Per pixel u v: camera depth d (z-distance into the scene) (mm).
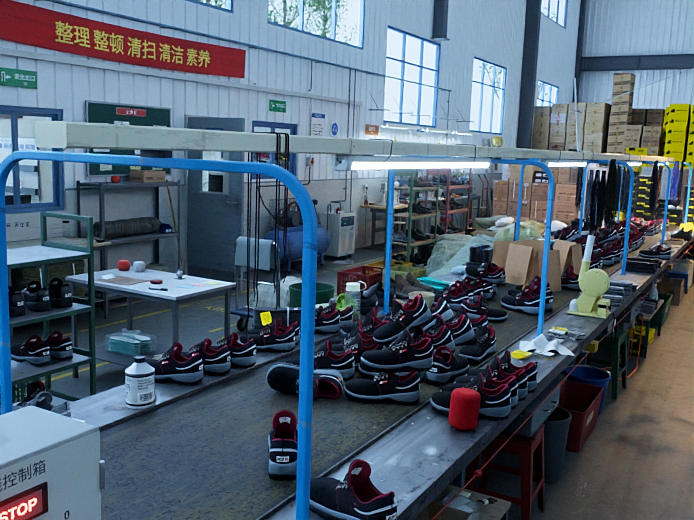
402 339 2808
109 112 7518
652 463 4125
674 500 3687
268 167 1580
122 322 6841
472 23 15996
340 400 2812
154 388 2694
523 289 4471
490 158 3898
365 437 2462
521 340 3820
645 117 19173
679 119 18101
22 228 6796
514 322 4222
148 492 2021
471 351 3340
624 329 5943
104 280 4994
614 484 3842
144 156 1763
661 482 3887
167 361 2920
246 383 2970
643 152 15647
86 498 979
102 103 7423
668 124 18199
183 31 8263
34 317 3721
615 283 5034
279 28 9930
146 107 7947
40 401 2389
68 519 956
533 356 3526
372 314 3675
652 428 4660
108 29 7383
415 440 2453
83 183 7206
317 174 11171
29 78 6685
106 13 7293
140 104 7912
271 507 1963
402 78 13426
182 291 4741
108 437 2383
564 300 4918
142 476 2116
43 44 6760
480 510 2820
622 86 18689
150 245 8247
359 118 12089
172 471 2155
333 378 2825
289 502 1996
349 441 2423
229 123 8219
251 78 9522
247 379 3021
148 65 7891
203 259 8663
